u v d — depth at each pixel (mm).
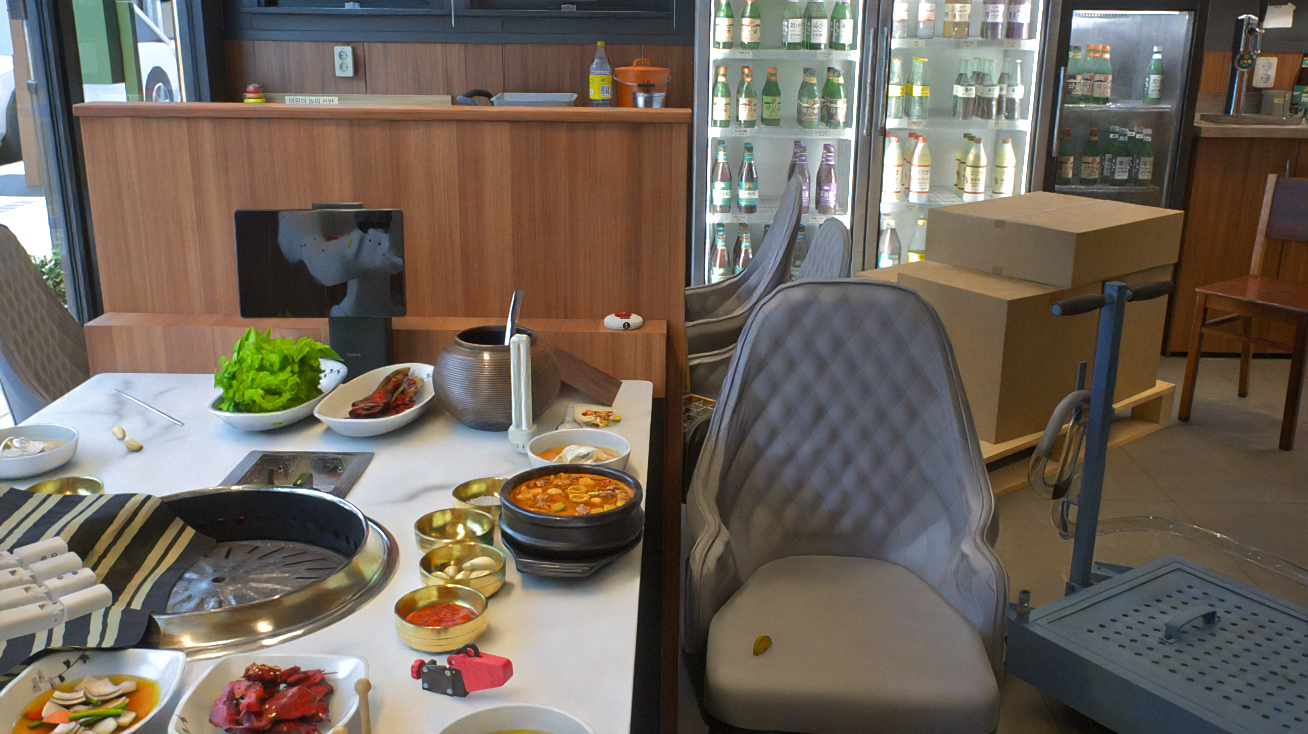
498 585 1226
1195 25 4356
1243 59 4662
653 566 2049
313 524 1436
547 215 1959
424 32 4975
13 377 2184
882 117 4364
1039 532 3154
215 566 1331
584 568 1238
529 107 1951
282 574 1321
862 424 1947
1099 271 3453
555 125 1916
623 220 1959
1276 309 3703
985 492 1878
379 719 1022
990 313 3305
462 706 1042
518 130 1920
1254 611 2375
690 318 3402
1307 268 4619
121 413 1766
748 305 2970
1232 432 3916
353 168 1941
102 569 1298
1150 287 2362
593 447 1570
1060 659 2235
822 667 1619
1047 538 3118
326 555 1400
